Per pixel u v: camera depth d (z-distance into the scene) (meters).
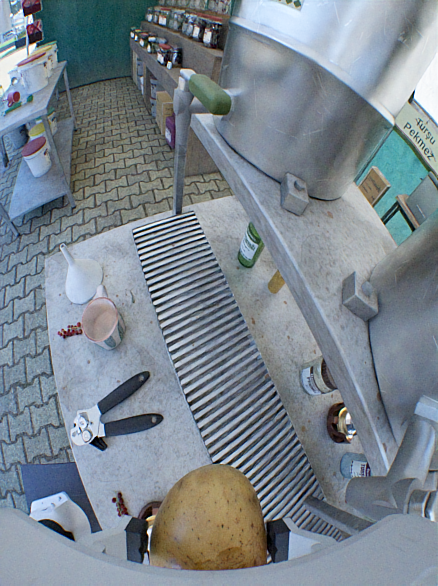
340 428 0.427
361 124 0.159
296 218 0.224
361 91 0.128
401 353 0.139
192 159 1.687
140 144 1.879
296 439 0.403
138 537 0.065
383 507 0.079
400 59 0.090
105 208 1.438
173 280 0.473
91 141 1.731
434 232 0.123
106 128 1.883
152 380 0.400
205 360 0.422
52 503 0.300
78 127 1.796
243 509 0.080
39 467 0.346
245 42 0.148
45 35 1.176
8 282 0.965
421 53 0.076
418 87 1.108
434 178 1.143
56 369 0.340
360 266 0.230
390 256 0.197
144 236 0.526
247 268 0.582
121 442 0.334
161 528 0.075
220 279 0.539
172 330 0.427
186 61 1.309
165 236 0.515
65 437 0.805
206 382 0.428
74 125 1.685
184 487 0.091
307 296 0.192
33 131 1.068
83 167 1.553
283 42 0.123
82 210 1.373
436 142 1.259
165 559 0.063
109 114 2.029
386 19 0.066
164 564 0.061
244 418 0.418
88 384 0.355
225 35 1.074
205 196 1.775
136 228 0.506
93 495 0.273
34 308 0.991
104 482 0.292
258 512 0.084
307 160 0.207
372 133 0.169
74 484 0.371
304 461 0.386
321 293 0.189
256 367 0.472
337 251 0.225
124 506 0.285
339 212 0.267
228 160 0.240
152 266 0.471
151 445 0.350
